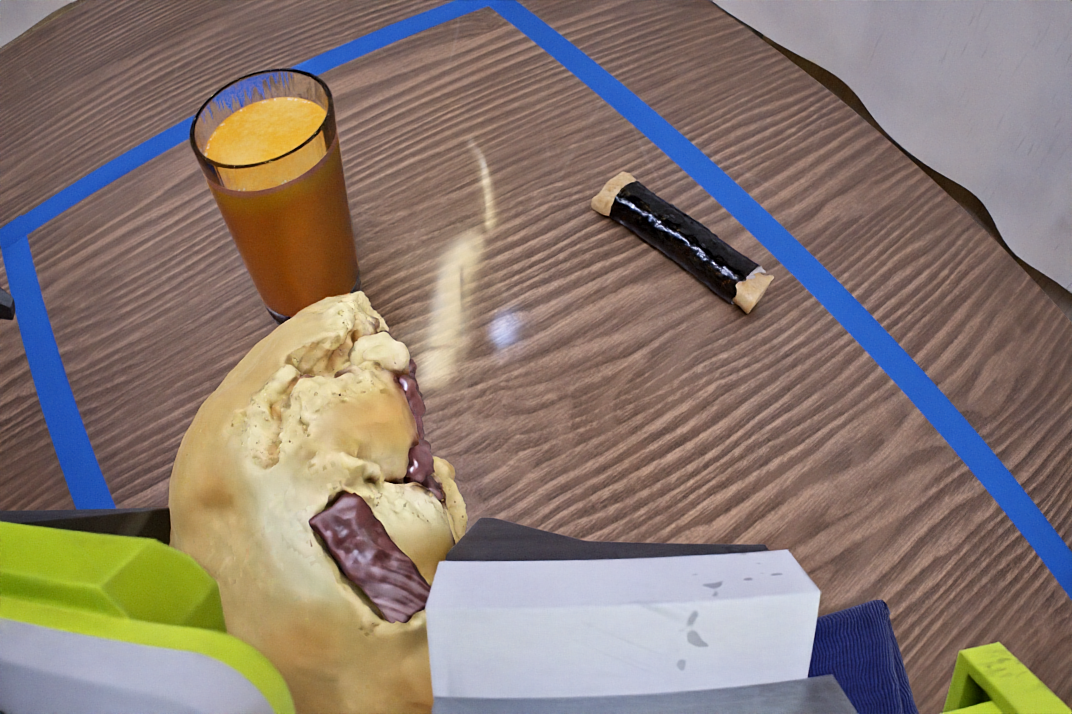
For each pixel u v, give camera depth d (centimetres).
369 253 46.1
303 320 14.1
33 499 36.6
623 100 54.3
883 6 49.6
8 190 48.8
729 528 38.1
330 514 11.6
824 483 39.5
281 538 11.7
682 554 8.5
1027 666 33.7
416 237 46.8
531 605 6.8
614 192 46.8
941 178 56.8
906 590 36.3
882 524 38.3
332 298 15.5
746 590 6.9
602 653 6.8
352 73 55.1
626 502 38.7
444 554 12.4
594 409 41.3
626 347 43.4
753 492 39.1
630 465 39.7
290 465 11.9
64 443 38.6
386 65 55.6
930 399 42.4
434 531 12.3
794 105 55.4
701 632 6.8
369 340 13.8
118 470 38.0
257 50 56.8
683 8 61.6
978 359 44.1
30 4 59.4
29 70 57.0
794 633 6.8
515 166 50.2
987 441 41.0
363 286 44.8
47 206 47.9
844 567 37.0
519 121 52.6
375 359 13.5
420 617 11.4
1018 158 46.3
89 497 37.0
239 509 12.3
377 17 59.1
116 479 37.8
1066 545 37.4
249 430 12.5
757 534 37.9
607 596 6.9
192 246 46.1
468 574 7.5
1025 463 40.3
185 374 41.3
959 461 40.3
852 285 46.5
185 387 40.9
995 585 36.3
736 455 40.2
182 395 40.6
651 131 52.6
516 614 6.7
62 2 62.4
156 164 49.9
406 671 11.5
